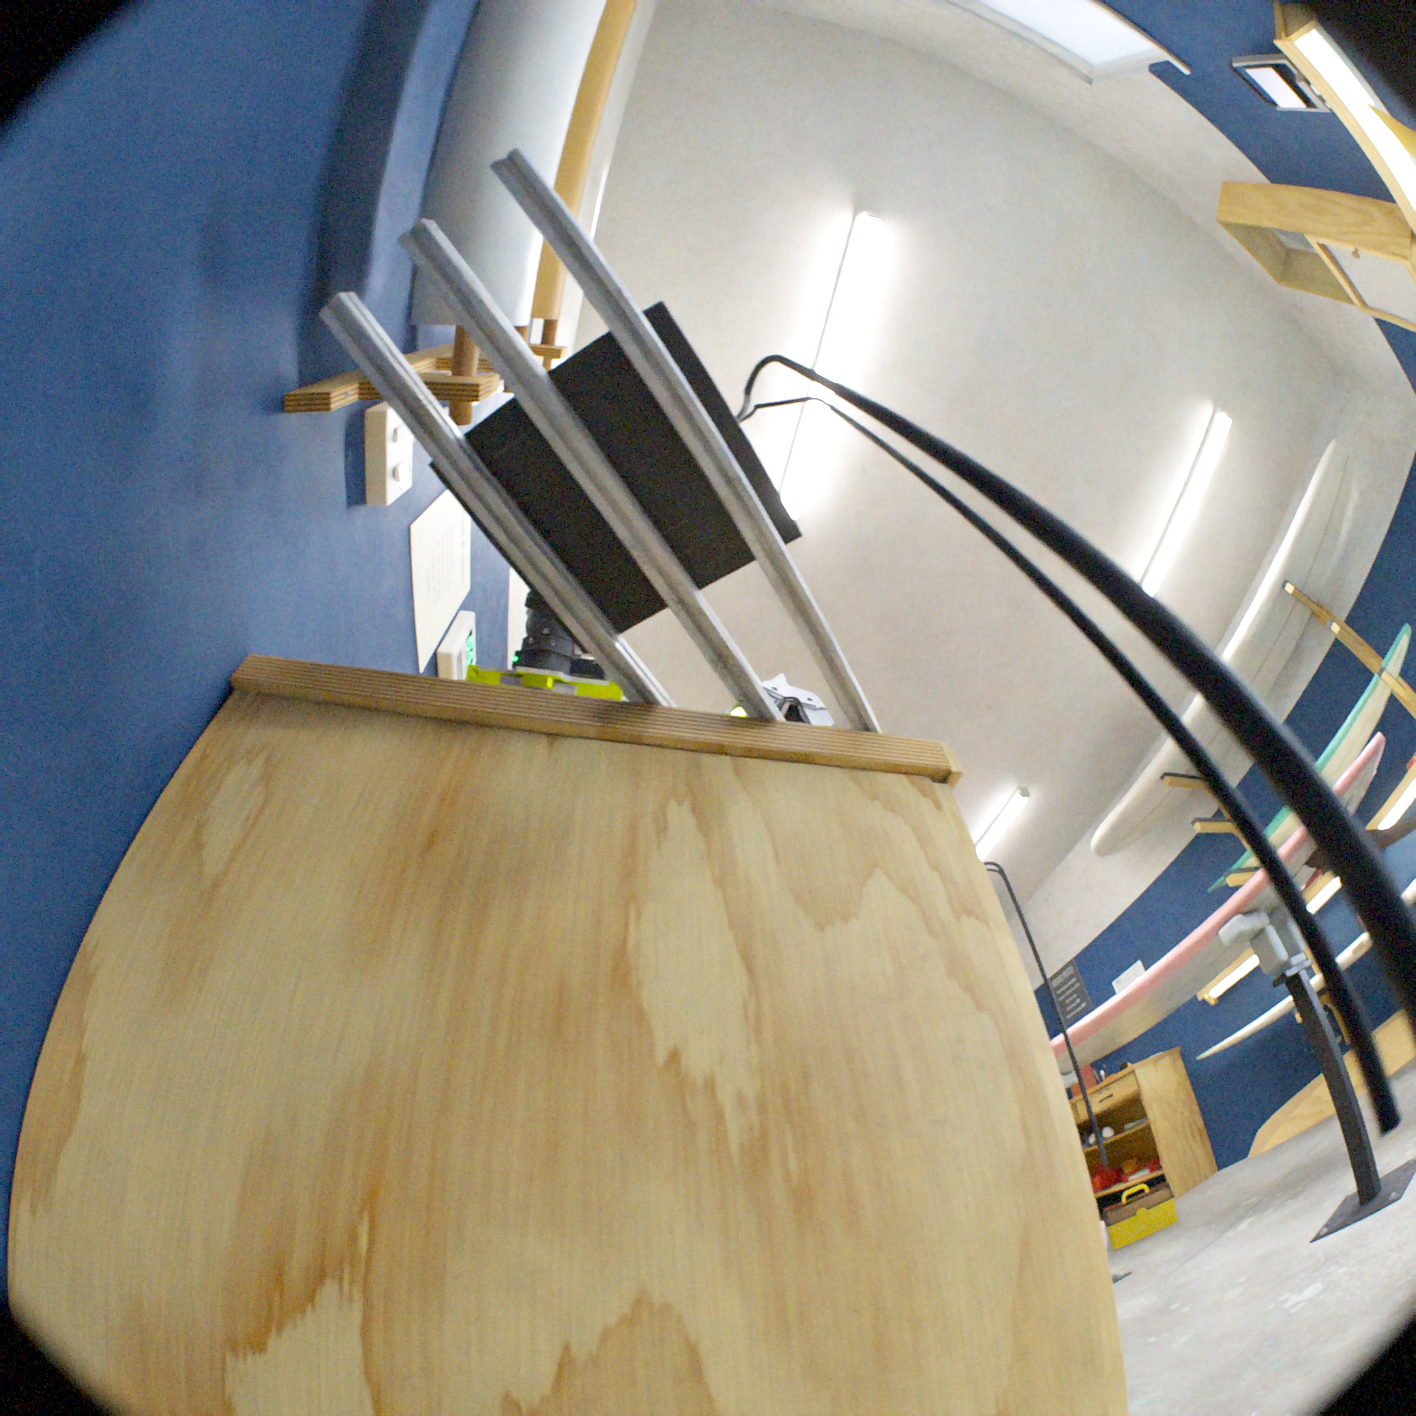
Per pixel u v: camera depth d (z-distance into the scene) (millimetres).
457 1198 175
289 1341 86
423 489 750
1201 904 2553
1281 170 509
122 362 161
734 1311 157
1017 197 1331
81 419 146
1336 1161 614
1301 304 1175
